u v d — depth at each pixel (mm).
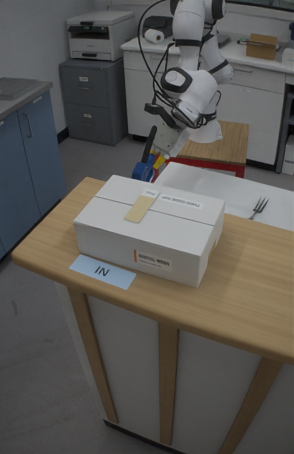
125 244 672
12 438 1464
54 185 2525
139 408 1190
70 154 3263
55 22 2850
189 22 1201
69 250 748
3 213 2129
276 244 736
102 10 3218
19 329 1936
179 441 1256
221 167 1687
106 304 857
